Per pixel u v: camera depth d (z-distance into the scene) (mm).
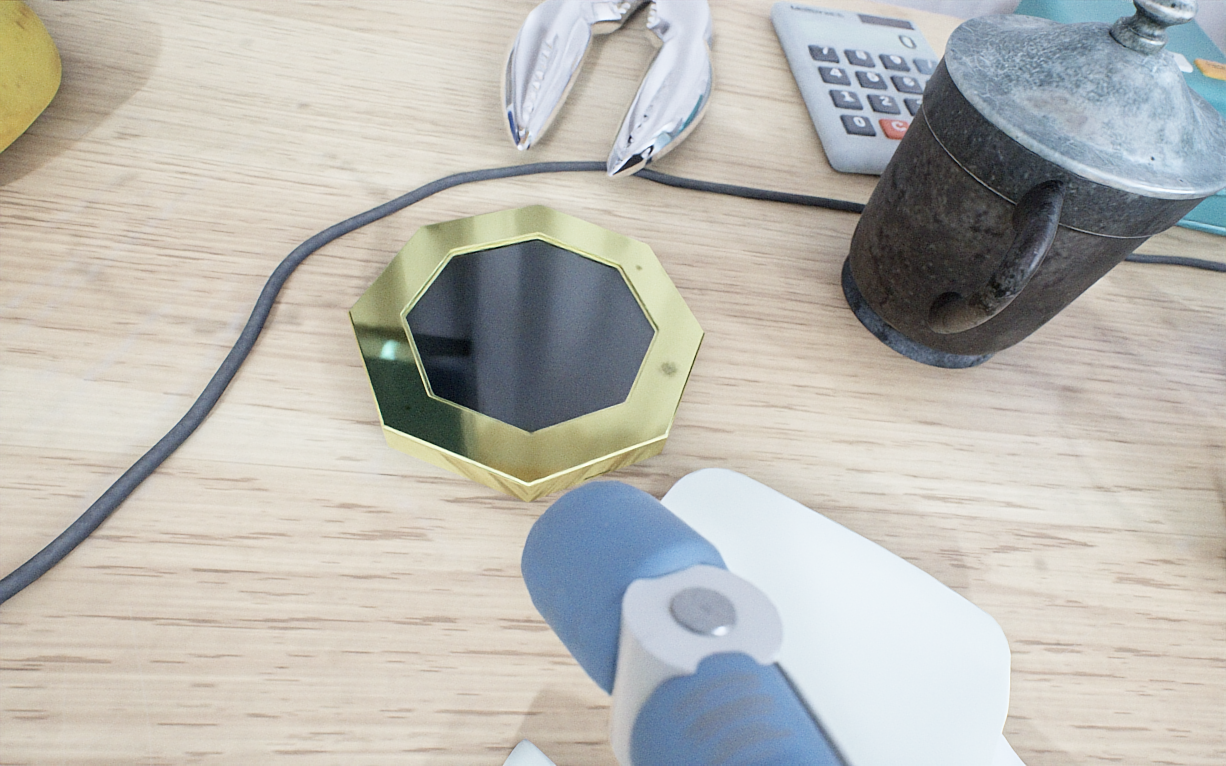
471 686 136
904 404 203
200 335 172
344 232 199
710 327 207
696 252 226
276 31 255
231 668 130
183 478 150
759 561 150
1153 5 144
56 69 203
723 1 341
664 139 234
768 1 351
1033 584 175
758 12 341
